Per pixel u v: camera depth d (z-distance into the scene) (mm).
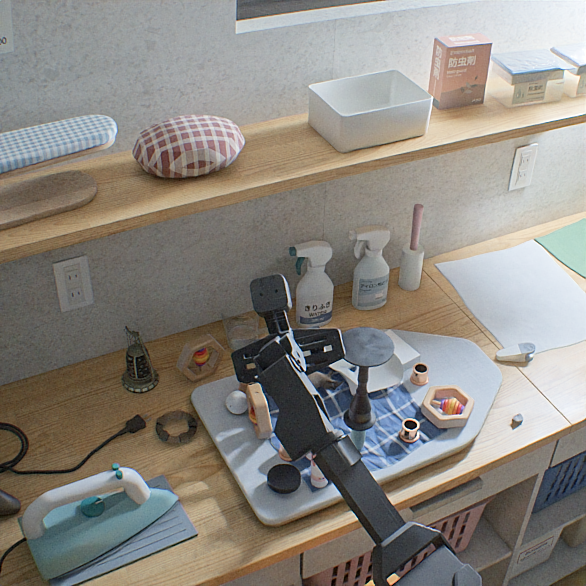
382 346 1454
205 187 1465
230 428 1605
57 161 1324
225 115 1614
